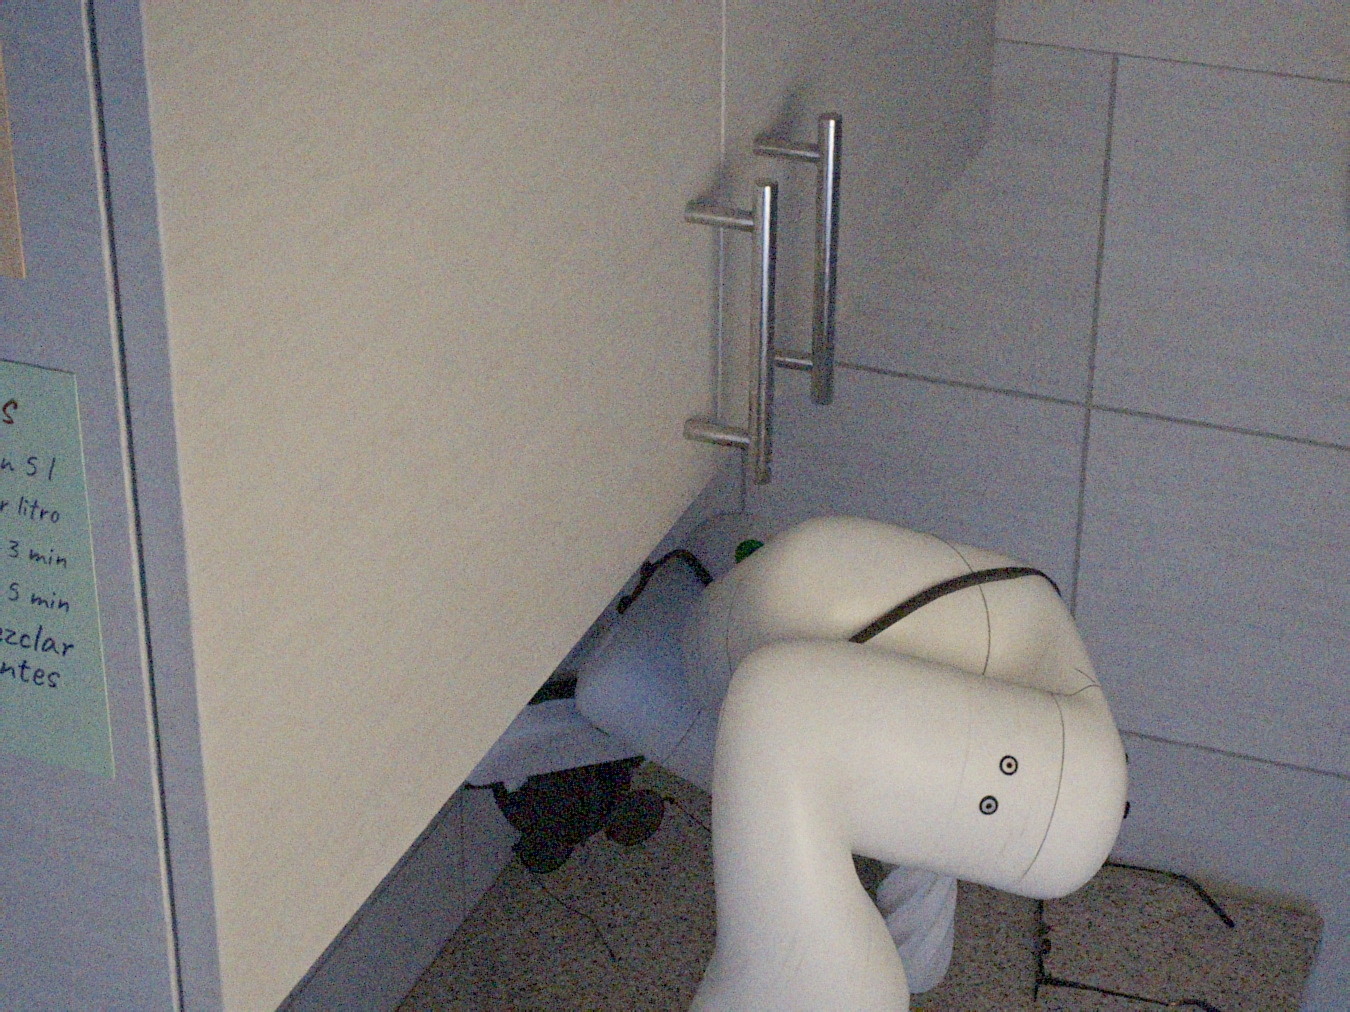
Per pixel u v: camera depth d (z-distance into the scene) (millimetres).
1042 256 1935
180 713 960
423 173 1049
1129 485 1983
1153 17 1836
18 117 879
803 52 1450
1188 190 1876
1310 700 2002
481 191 1101
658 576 1554
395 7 1004
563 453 1229
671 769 1529
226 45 897
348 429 1026
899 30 1608
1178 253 1898
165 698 960
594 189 1211
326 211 981
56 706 976
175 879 994
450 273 1087
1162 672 2036
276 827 1025
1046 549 2029
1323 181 1840
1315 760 2020
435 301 1078
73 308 902
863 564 1259
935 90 1702
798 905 1131
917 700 1162
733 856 1143
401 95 1021
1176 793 2074
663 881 2079
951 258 1961
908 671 1173
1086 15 1852
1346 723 1999
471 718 1182
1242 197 1865
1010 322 1965
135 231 882
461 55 1063
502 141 1112
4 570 958
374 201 1014
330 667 1045
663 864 2098
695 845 2120
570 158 1180
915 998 1958
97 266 892
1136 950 2006
